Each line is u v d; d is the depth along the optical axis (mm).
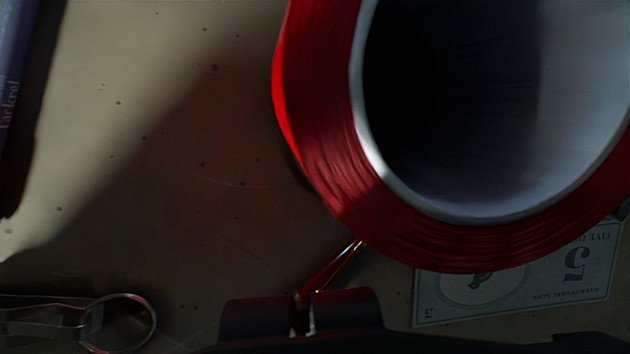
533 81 120
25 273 170
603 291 241
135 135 164
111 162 165
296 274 197
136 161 167
